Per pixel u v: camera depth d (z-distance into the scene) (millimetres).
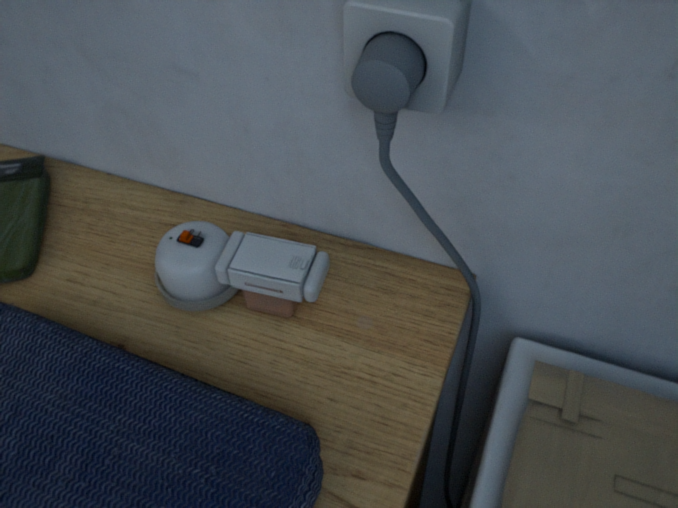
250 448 413
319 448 418
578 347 588
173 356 517
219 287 533
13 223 592
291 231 599
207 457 411
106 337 530
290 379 500
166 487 398
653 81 384
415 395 489
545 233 502
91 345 464
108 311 547
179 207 623
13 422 427
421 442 466
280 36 459
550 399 482
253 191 597
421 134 476
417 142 483
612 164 435
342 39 441
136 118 583
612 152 428
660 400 479
